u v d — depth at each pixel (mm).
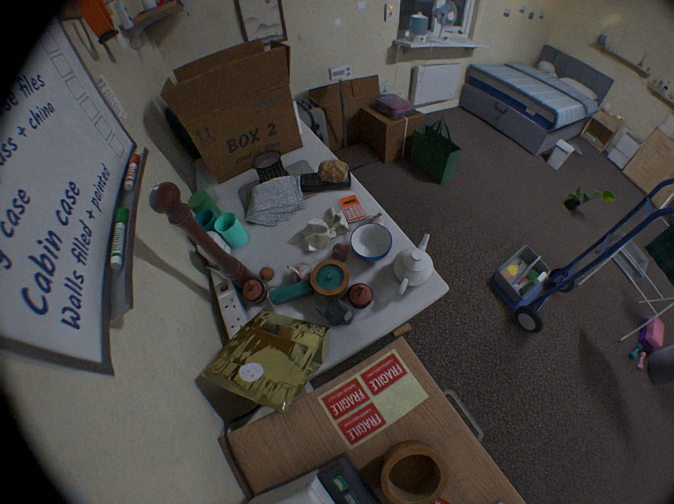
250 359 386
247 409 456
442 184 1879
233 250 680
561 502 678
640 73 1487
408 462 293
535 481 782
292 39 1257
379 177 1908
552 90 2007
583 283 1404
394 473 283
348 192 803
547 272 1340
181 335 380
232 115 672
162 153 630
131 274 241
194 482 187
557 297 1356
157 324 322
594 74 2045
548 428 935
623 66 1656
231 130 711
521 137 2181
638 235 1667
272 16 1049
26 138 101
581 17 1703
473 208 1748
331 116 1860
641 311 1248
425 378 366
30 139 108
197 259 640
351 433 317
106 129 300
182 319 413
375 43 1582
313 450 301
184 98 510
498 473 270
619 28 1381
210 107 595
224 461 271
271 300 566
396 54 1756
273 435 310
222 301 562
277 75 641
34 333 88
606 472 707
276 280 630
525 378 1104
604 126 2180
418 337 1255
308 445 305
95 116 261
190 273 552
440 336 1256
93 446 99
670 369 802
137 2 513
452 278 1442
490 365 1158
